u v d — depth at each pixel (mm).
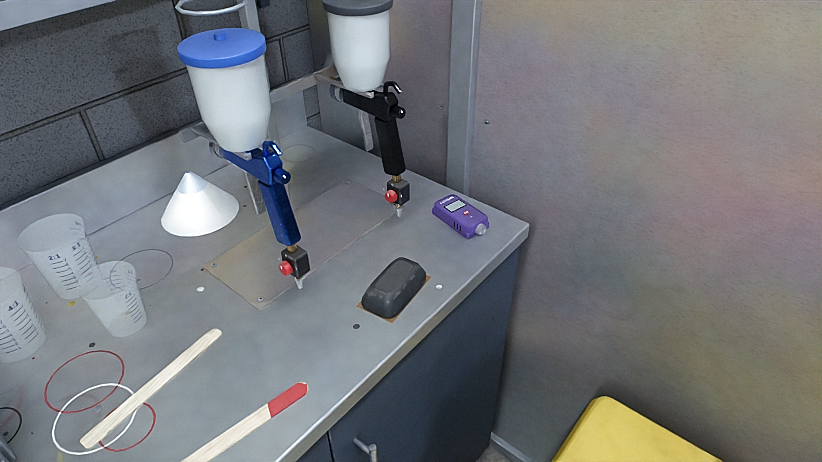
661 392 1109
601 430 1025
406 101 1175
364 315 856
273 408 724
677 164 853
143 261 961
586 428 1029
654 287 995
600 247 1031
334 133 1400
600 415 1051
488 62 990
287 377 766
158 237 1013
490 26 950
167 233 1022
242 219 1054
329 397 739
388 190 967
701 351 996
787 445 972
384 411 880
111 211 1037
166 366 782
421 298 884
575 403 1305
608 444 1003
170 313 863
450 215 1013
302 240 994
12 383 758
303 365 782
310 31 1265
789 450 974
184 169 1128
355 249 981
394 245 988
